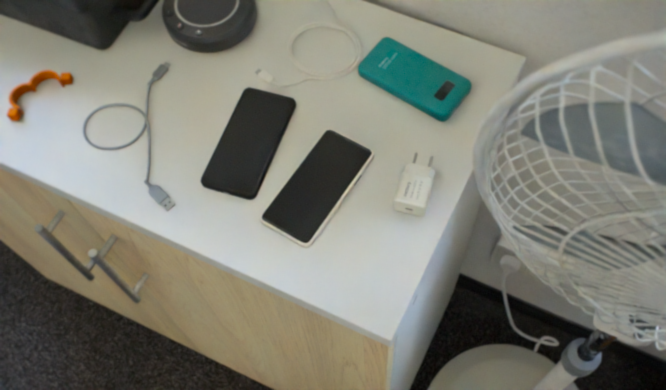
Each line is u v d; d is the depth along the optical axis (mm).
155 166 767
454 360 1463
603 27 751
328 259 712
